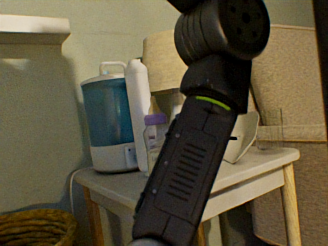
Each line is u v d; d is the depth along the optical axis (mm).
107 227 906
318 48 227
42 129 805
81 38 876
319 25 220
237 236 1240
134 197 477
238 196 583
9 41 741
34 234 681
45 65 814
